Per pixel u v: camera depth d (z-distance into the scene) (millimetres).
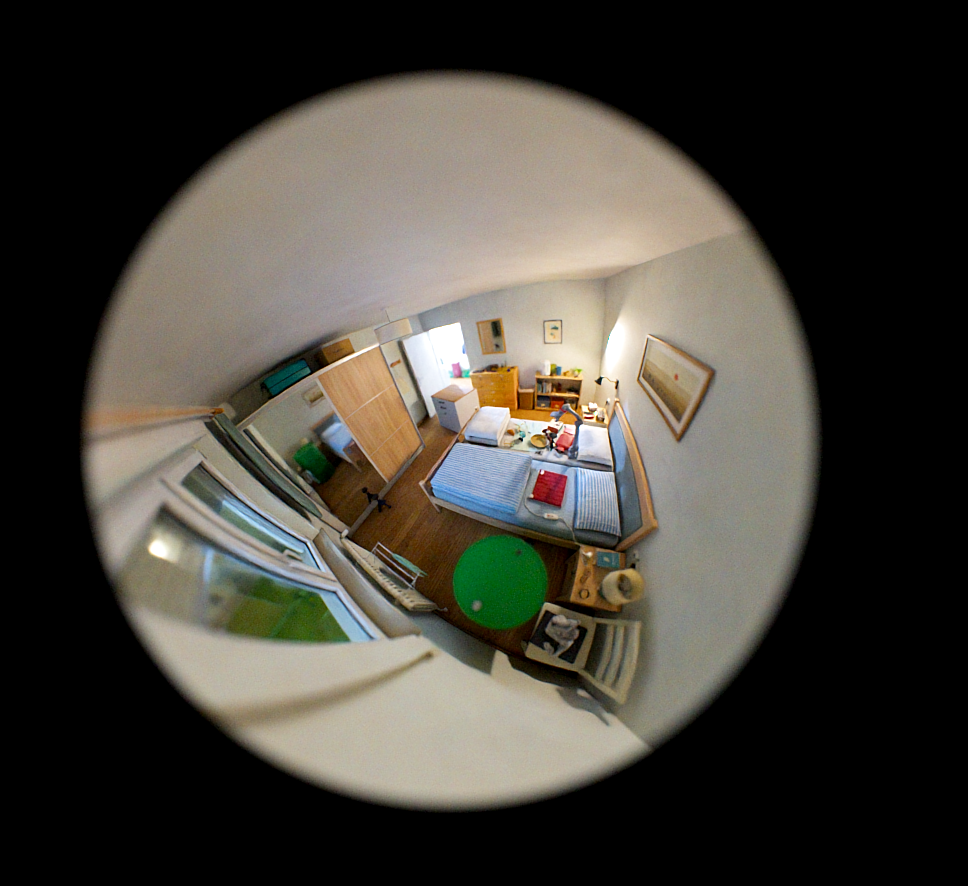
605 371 2157
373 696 185
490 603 768
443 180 172
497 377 3362
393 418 2780
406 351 3366
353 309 1119
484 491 1594
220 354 411
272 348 878
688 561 323
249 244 123
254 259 168
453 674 430
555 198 225
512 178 169
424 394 4077
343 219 211
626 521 958
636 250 460
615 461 1456
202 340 246
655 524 631
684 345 481
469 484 1694
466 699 283
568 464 1706
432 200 238
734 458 219
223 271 129
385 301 1304
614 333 1628
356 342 2573
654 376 837
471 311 3042
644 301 795
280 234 154
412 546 1996
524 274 1429
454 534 2008
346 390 2016
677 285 392
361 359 2104
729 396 242
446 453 2225
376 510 2583
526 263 998
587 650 552
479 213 326
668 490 618
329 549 1237
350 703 136
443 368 4782
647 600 456
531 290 2273
